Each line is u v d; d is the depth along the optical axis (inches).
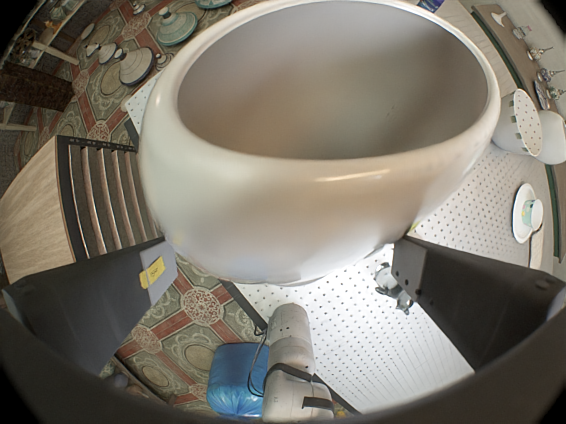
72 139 23.62
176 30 42.59
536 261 22.38
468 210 21.20
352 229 1.98
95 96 49.30
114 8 43.24
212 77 3.07
